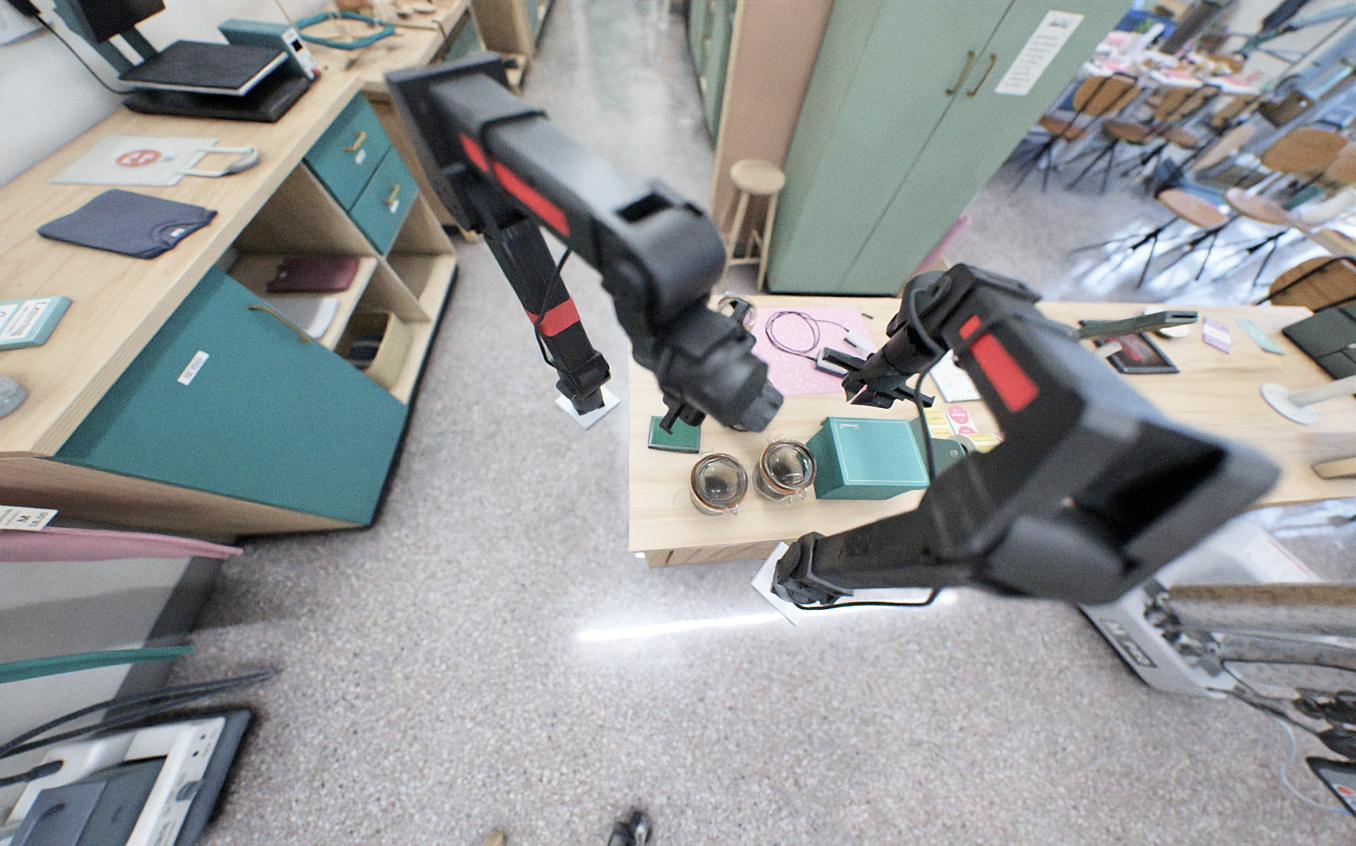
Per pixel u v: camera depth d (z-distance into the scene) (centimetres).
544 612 125.4
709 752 112.0
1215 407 80.8
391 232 141.2
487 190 30.2
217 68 99.9
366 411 125.8
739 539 55.4
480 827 99.2
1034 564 17.6
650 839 101.5
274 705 106.7
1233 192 242.8
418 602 123.0
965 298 29.7
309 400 104.9
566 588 129.8
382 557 128.4
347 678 111.4
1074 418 15.1
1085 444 15.0
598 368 51.4
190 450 77.4
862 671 127.0
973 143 142.5
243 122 104.1
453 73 24.1
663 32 418.3
